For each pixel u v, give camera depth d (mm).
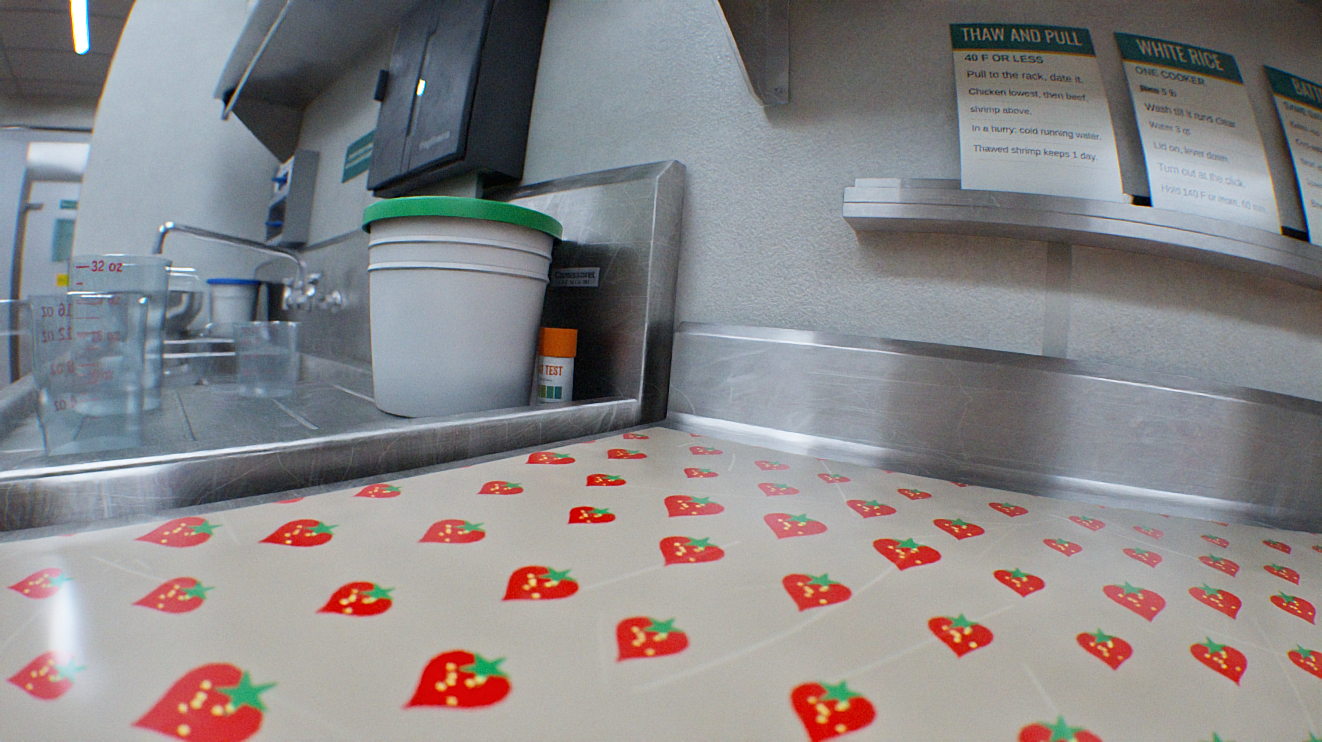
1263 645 72
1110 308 294
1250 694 56
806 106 428
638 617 144
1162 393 251
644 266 473
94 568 89
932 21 347
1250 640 78
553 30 611
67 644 55
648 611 148
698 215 501
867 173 403
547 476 279
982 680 106
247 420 321
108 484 131
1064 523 225
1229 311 225
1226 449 215
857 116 401
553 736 90
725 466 332
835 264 427
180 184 1139
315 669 93
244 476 193
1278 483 179
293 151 1321
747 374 448
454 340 396
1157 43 222
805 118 429
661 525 221
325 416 372
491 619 133
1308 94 118
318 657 98
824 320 436
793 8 421
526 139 637
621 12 543
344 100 1072
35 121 1350
